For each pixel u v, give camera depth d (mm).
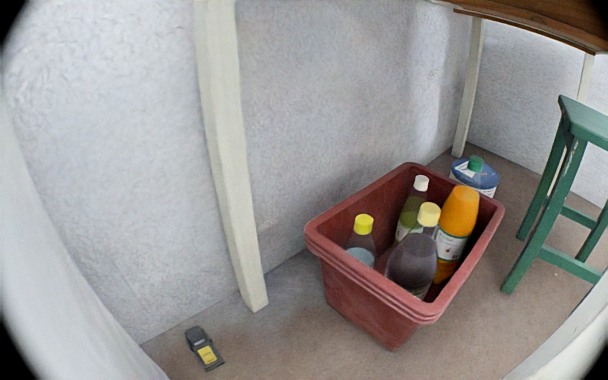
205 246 542
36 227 164
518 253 720
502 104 1136
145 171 401
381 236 717
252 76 465
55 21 216
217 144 391
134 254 435
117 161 362
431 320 378
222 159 402
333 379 476
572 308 517
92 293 266
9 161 137
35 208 178
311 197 708
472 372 451
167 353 498
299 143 607
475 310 583
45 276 142
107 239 389
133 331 481
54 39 226
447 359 489
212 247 556
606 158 794
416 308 374
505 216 866
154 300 497
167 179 434
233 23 323
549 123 984
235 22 324
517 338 494
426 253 425
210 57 325
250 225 492
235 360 505
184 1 329
